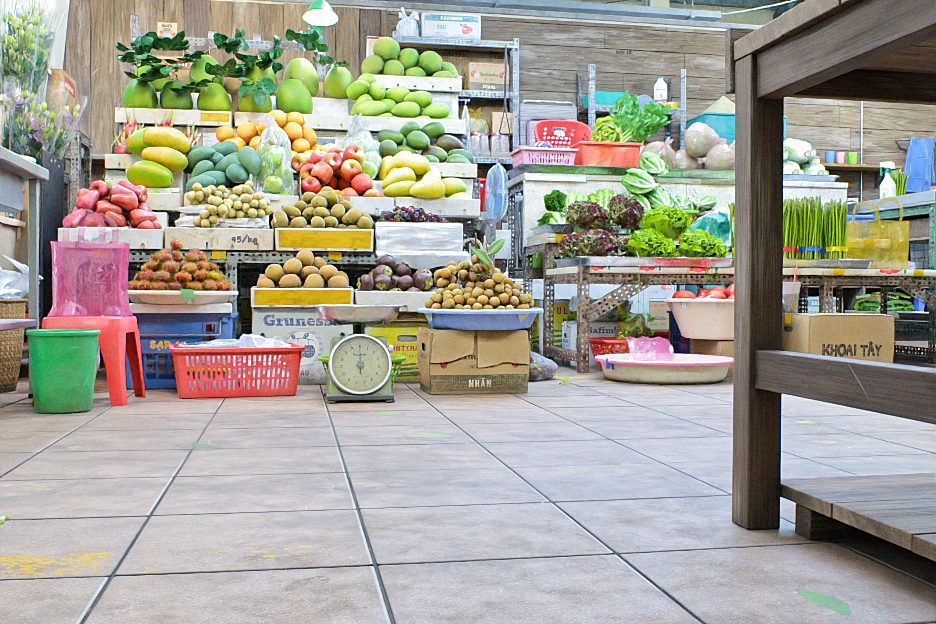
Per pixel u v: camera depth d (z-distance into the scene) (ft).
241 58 15.432
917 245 17.913
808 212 13.788
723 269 13.201
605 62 22.498
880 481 4.368
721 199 16.430
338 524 4.358
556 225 14.501
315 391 10.308
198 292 10.143
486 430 7.412
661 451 6.453
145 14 20.595
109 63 20.473
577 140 20.952
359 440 6.874
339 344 9.324
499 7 23.706
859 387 3.468
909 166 23.728
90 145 16.236
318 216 11.682
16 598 3.250
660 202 15.111
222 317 10.488
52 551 3.857
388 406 8.970
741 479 4.329
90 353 8.370
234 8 20.937
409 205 12.689
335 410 8.638
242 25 20.973
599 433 7.284
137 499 4.852
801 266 13.434
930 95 4.602
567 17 22.319
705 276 12.883
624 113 16.899
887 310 17.073
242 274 12.671
